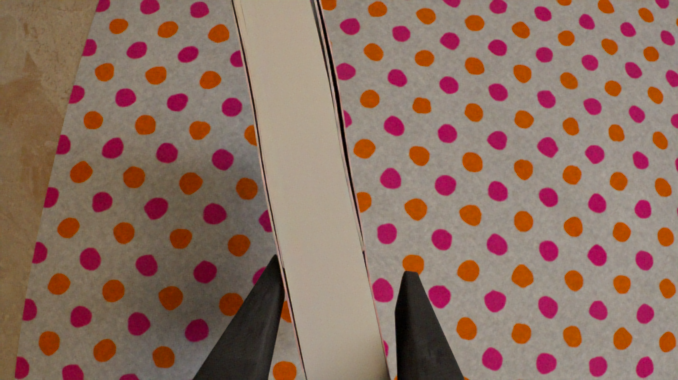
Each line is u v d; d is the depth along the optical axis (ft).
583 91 1.678
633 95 1.692
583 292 1.512
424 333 0.395
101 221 1.461
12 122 1.525
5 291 1.400
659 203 1.601
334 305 0.420
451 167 1.577
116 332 1.390
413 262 1.498
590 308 1.501
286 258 0.425
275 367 1.400
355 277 0.424
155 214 1.478
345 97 1.608
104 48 1.595
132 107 1.552
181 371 1.378
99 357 1.369
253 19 0.455
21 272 1.418
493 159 1.593
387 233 1.513
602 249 1.549
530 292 1.501
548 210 1.566
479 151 1.596
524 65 1.684
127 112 1.547
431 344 0.385
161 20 1.632
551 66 1.692
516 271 1.513
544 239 1.543
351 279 0.424
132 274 1.432
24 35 1.601
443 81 1.646
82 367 1.358
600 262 1.538
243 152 1.542
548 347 1.465
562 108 1.656
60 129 1.531
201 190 1.505
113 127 1.532
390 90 1.625
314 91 0.447
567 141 1.628
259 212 1.502
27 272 1.419
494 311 1.480
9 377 1.343
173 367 1.379
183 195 1.498
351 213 0.432
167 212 1.482
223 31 1.636
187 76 1.589
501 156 1.598
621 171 1.618
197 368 1.384
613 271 1.534
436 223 1.531
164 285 1.432
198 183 1.509
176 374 1.375
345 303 0.421
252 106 0.443
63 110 1.547
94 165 1.500
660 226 1.582
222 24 1.642
